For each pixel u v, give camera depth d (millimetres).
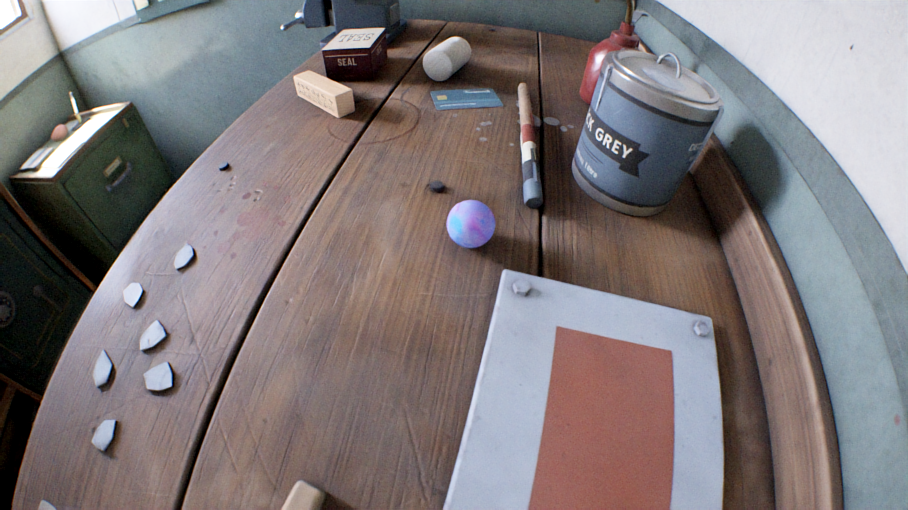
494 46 547
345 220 274
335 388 193
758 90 236
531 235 273
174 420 167
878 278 115
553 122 384
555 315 221
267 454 165
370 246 259
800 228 194
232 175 307
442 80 434
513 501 154
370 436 178
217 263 241
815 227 178
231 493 148
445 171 317
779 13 187
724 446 173
